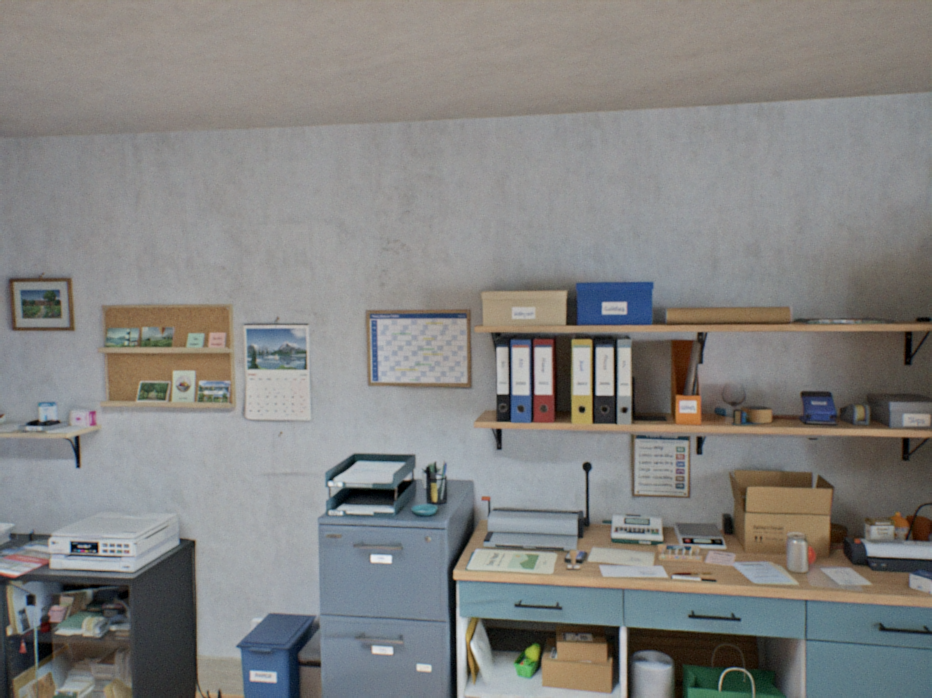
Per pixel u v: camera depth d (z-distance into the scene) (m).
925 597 2.510
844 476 3.122
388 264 3.368
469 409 3.355
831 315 3.086
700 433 2.924
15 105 3.008
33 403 3.700
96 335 3.621
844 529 3.039
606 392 2.959
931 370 3.042
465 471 3.378
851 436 3.107
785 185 3.079
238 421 3.537
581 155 3.200
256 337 3.469
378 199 3.354
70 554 3.296
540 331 3.018
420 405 3.390
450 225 3.311
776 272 3.108
